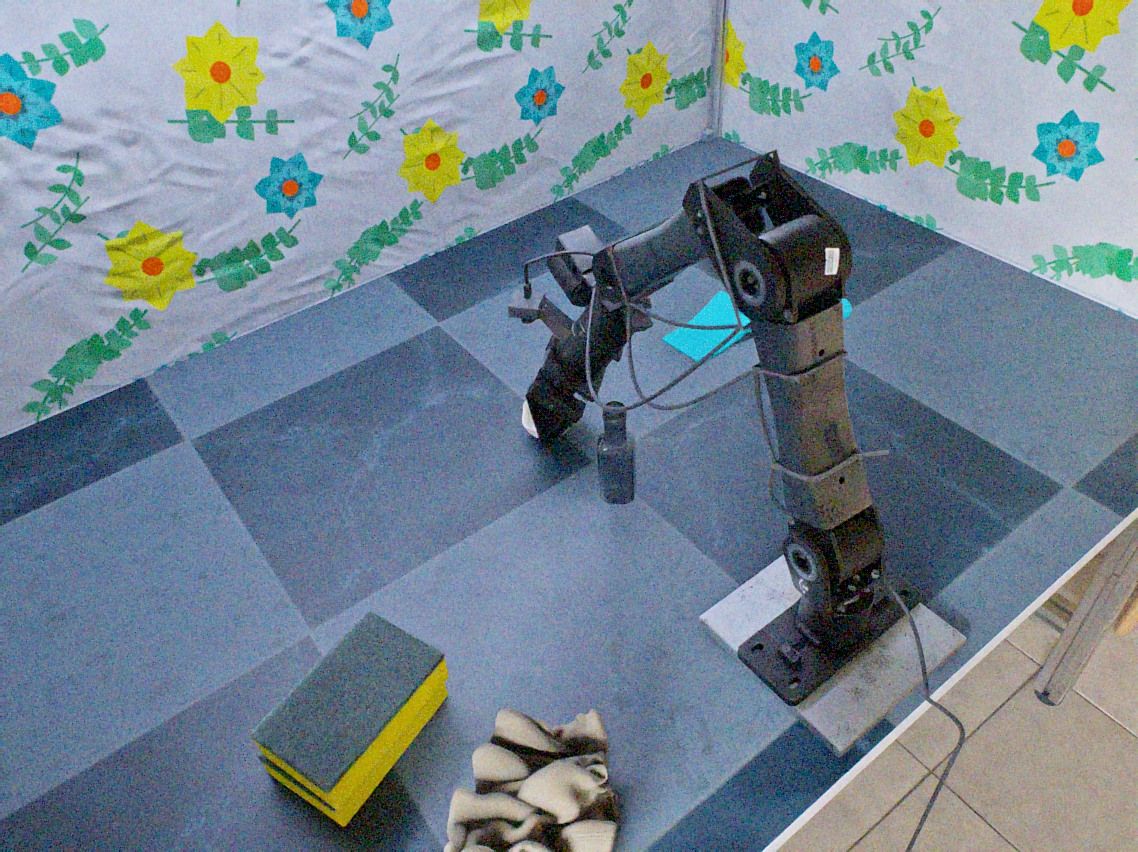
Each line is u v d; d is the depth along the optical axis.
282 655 0.895
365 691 0.774
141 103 1.066
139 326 1.208
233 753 0.820
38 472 1.118
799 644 0.842
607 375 1.191
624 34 1.455
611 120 1.534
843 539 0.759
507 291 1.355
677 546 0.967
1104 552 1.861
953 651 0.836
